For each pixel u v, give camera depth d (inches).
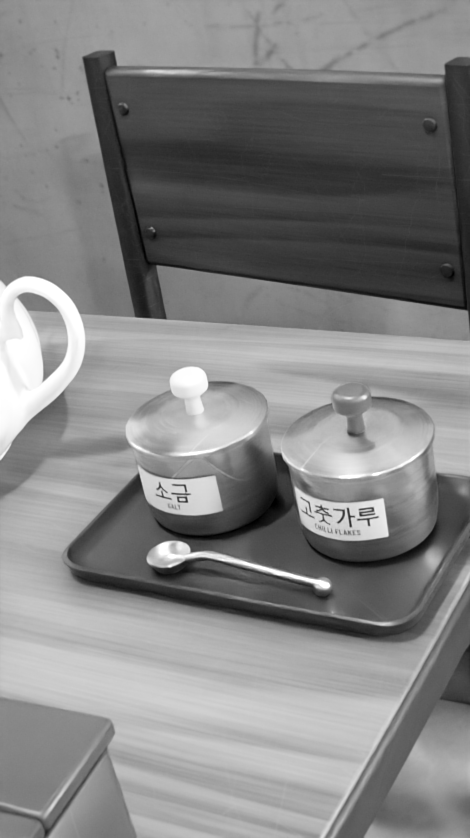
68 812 16.98
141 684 23.91
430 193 37.80
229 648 24.38
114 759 22.30
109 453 31.38
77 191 56.55
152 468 26.76
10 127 56.41
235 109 40.59
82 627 25.69
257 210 42.19
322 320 54.09
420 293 39.89
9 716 18.25
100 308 59.51
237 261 43.88
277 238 42.28
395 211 38.89
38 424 33.27
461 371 31.84
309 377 32.91
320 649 23.91
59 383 30.13
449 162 36.87
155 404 27.96
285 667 23.64
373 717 22.12
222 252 44.09
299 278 42.59
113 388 34.25
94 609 26.14
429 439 25.00
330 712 22.41
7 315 29.58
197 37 49.76
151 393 33.64
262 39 48.52
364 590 24.92
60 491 30.27
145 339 36.45
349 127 38.33
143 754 22.29
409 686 22.70
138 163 44.35
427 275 39.38
